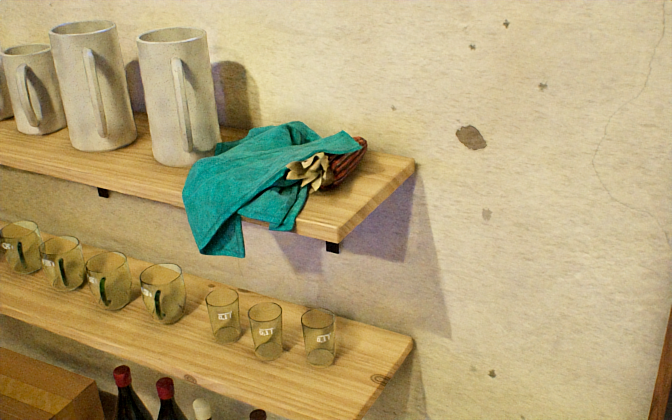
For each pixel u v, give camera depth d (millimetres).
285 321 1287
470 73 997
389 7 1011
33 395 1601
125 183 1050
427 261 1166
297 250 1292
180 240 1430
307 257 1288
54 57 1097
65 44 1069
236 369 1174
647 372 1060
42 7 1333
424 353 1252
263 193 950
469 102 1016
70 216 1569
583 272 1042
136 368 1700
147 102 1058
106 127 1098
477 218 1087
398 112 1077
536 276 1081
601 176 970
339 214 927
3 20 1399
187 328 1279
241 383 1143
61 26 1125
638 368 1064
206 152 1083
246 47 1153
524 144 1004
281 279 1345
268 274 1355
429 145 1076
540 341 1127
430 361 1253
